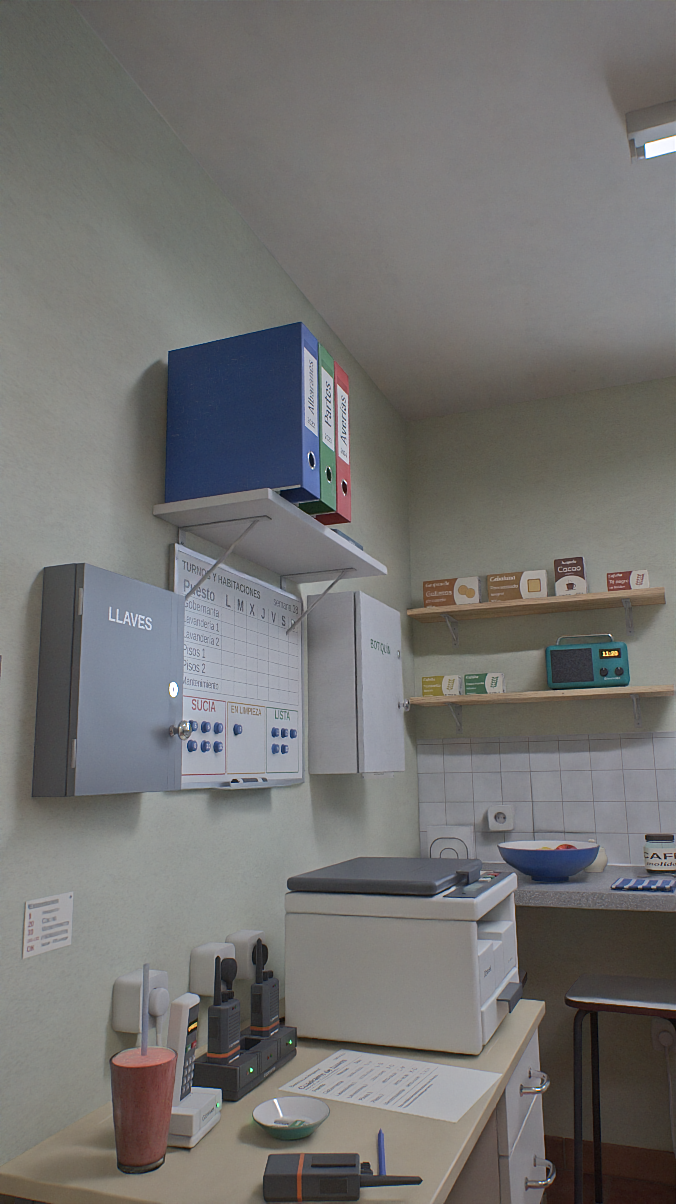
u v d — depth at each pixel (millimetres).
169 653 1440
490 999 1535
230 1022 1317
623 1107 2586
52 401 1329
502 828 2807
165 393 1646
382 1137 1125
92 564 1387
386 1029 1493
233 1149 1114
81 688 1217
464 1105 1242
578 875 2484
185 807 1582
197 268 1812
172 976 1494
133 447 1527
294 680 2064
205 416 1584
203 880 1618
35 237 1326
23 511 1246
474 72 1632
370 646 2191
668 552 2829
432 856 2795
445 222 2079
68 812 1279
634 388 2969
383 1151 1084
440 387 2982
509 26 1532
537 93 1686
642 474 2906
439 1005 1467
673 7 1499
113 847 1372
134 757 1321
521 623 2965
